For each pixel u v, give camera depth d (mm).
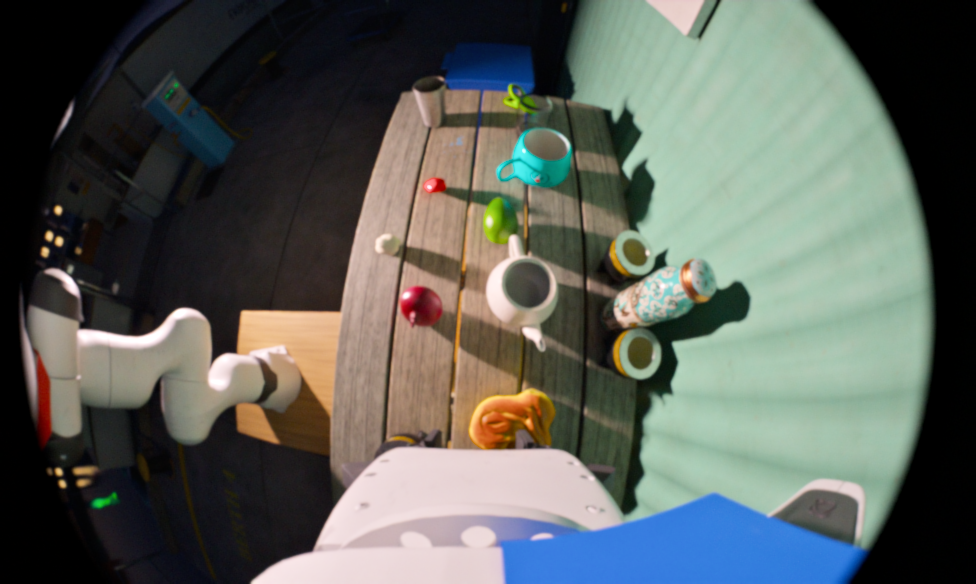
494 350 516
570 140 614
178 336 285
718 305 317
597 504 66
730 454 237
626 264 440
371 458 477
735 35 123
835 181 83
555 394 499
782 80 97
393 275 545
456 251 553
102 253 1629
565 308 530
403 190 584
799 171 129
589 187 584
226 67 1696
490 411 456
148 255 1494
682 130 344
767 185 188
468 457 116
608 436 481
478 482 83
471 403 498
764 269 216
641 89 448
